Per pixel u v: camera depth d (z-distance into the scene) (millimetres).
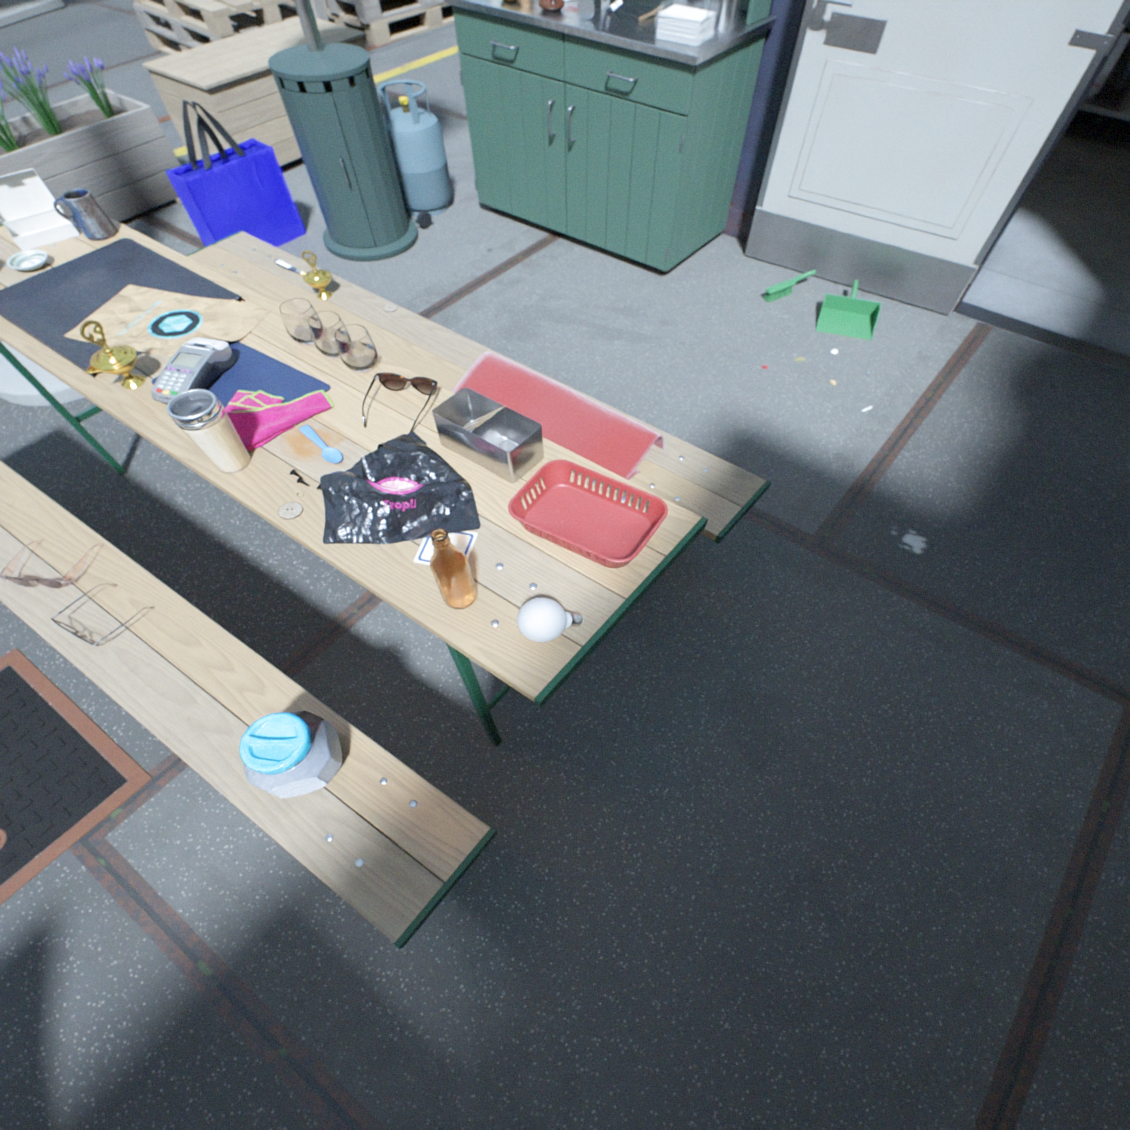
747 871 1552
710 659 1881
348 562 1151
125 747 1709
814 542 2133
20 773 1664
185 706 1297
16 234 1773
